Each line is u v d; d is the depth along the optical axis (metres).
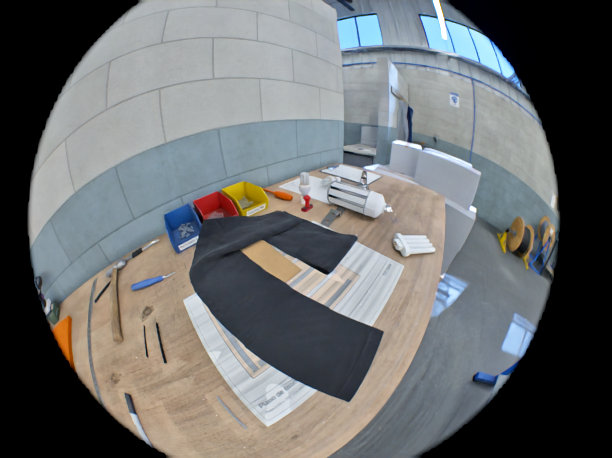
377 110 2.749
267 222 0.505
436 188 1.038
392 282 0.299
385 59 1.160
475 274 1.015
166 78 0.283
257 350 0.207
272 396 0.142
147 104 0.286
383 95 1.491
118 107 0.208
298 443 0.068
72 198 0.163
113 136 0.241
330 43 0.617
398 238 0.385
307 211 0.563
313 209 0.572
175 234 0.478
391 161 1.431
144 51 0.153
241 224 0.504
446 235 0.939
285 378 0.169
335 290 0.304
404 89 1.848
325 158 1.008
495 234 1.403
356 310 0.261
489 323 0.495
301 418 0.110
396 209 0.547
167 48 0.210
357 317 0.249
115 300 0.214
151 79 0.246
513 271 0.686
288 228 0.470
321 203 0.606
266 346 0.214
